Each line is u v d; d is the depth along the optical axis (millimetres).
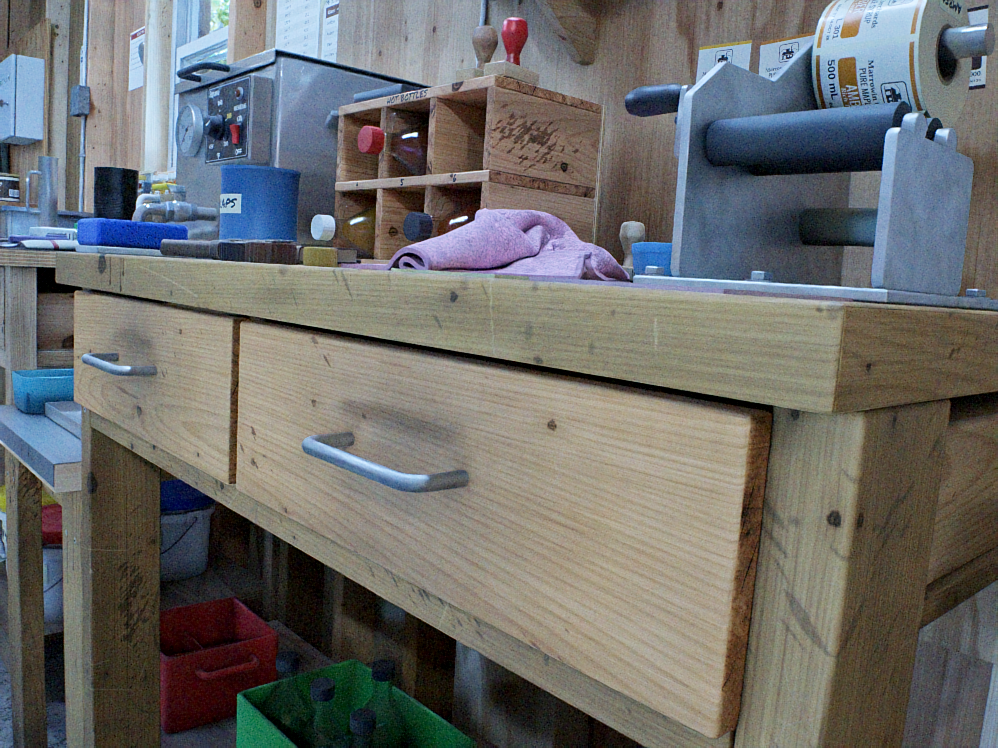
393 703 1161
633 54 1121
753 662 331
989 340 371
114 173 1897
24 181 3661
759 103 648
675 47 1070
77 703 1085
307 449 481
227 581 1918
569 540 381
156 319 761
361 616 1792
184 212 1280
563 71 1218
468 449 432
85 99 2954
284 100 1183
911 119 500
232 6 2069
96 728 1039
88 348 924
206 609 1502
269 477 601
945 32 647
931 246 537
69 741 1127
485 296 401
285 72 1178
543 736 1312
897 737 365
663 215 1094
